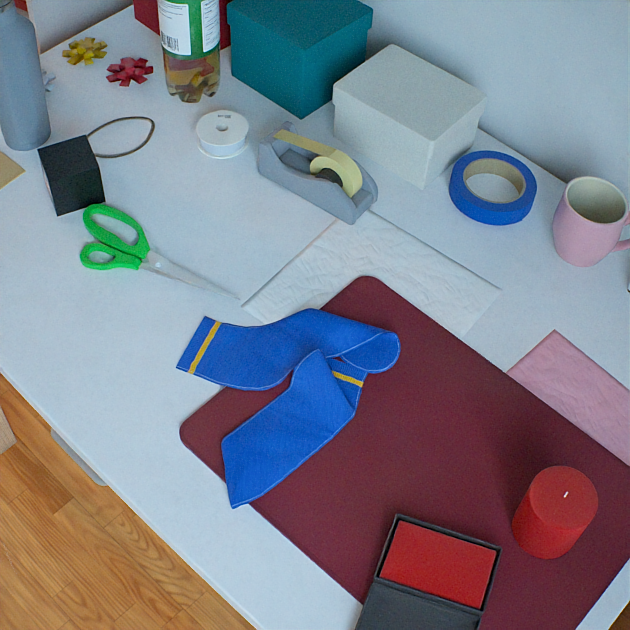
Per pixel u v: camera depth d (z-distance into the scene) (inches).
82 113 48.18
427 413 37.59
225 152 46.23
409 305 40.95
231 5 46.54
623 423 37.84
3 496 65.58
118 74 49.12
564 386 38.87
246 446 35.90
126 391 37.76
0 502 65.26
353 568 33.36
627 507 35.24
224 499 35.03
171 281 41.40
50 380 37.89
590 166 45.68
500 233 44.11
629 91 41.01
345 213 43.38
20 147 45.97
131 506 35.19
